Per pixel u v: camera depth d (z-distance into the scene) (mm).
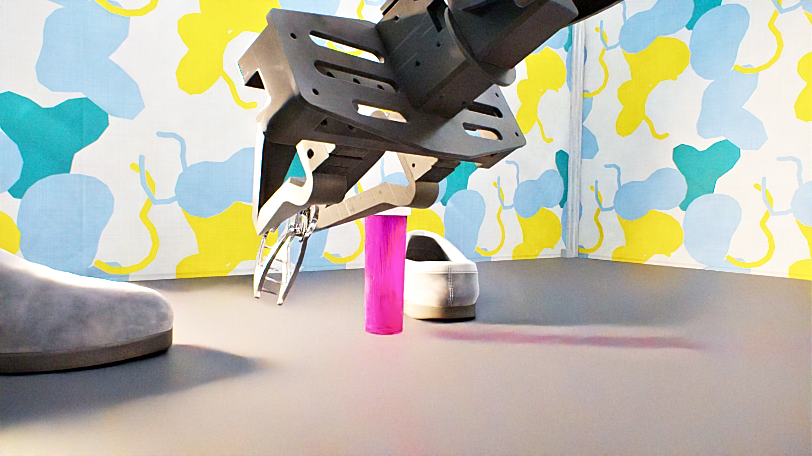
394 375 416
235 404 351
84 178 825
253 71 228
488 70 243
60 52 803
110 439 297
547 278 991
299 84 214
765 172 1108
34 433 303
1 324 402
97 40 828
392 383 397
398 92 260
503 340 530
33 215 792
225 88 934
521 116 1322
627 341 536
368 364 443
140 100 863
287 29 225
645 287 904
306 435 306
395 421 328
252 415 333
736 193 1147
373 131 234
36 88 788
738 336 568
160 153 881
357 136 249
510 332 564
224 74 932
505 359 465
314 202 264
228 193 943
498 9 233
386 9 269
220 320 593
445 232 1207
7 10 767
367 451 288
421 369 432
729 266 1158
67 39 807
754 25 1122
